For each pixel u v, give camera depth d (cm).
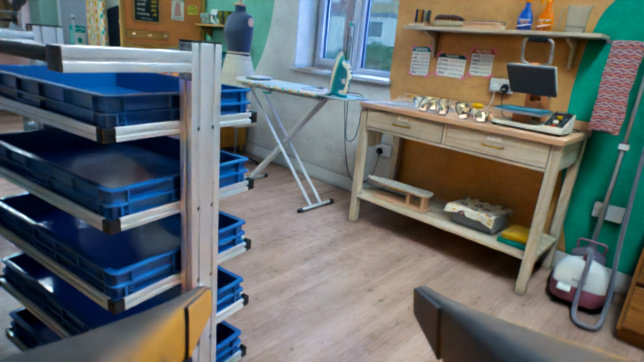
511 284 245.2
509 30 248.0
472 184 299.7
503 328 8.8
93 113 79.9
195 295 11.9
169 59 80.8
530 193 273.6
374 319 202.0
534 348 7.6
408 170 334.4
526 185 274.5
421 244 286.2
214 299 108.3
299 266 243.8
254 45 439.9
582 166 250.9
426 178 324.4
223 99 102.8
